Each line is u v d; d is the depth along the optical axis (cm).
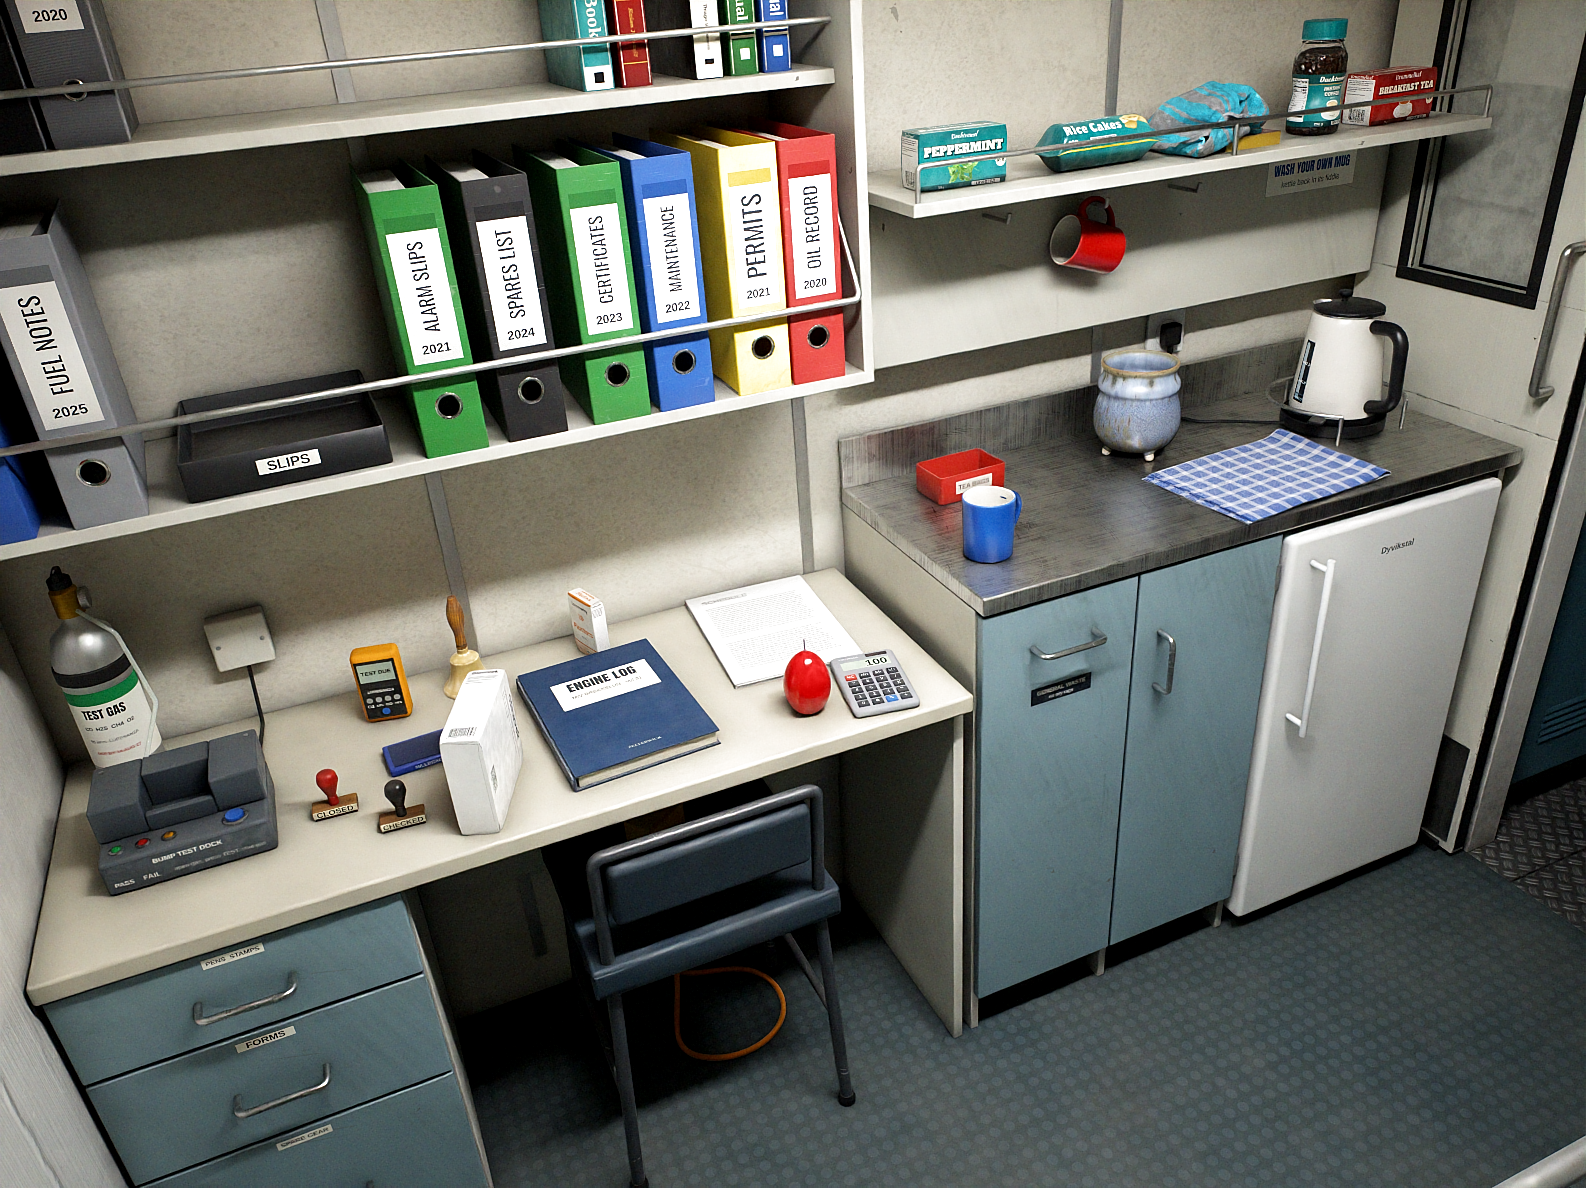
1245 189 205.5
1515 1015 209.7
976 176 169.6
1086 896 208.7
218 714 180.6
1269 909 235.9
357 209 159.3
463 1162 174.6
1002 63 187.7
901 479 209.7
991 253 190.6
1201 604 189.1
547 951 225.8
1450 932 227.6
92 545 163.5
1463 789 237.7
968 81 186.6
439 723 177.6
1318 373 211.9
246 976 146.8
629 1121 182.9
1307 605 197.5
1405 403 213.3
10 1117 123.4
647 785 161.0
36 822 155.7
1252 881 224.9
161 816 150.5
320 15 148.2
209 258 154.7
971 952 205.6
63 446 130.8
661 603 203.8
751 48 151.0
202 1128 153.6
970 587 173.1
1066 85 193.7
